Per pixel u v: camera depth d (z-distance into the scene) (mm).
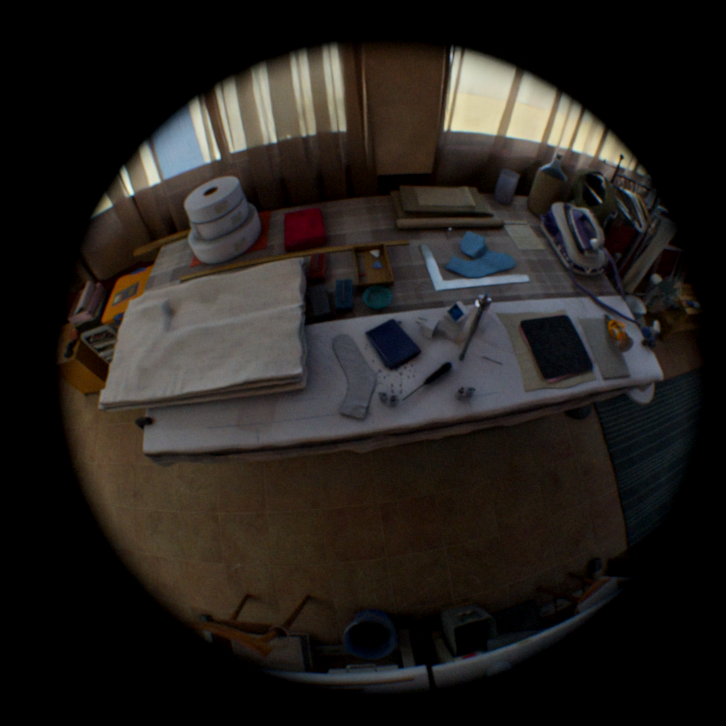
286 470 1653
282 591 1330
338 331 1005
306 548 1454
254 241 1248
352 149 1209
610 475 1582
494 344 982
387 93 992
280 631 870
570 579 1301
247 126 987
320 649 1136
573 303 1073
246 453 860
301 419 869
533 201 1330
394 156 1297
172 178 1076
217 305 1034
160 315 997
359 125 1097
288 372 840
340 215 1334
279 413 877
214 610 1225
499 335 1000
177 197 1178
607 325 1025
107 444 1656
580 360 942
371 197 1402
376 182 1382
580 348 965
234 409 879
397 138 1209
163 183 1076
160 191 1135
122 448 1654
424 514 1545
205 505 1532
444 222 1263
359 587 1359
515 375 930
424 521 1527
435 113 1098
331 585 1362
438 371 910
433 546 1462
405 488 1613
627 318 1022
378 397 899
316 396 902
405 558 1435
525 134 1164
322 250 1209
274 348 898
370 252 1193
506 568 1381
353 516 1542
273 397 900
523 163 1350
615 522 1432
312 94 927
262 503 1560
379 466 1670
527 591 1302
